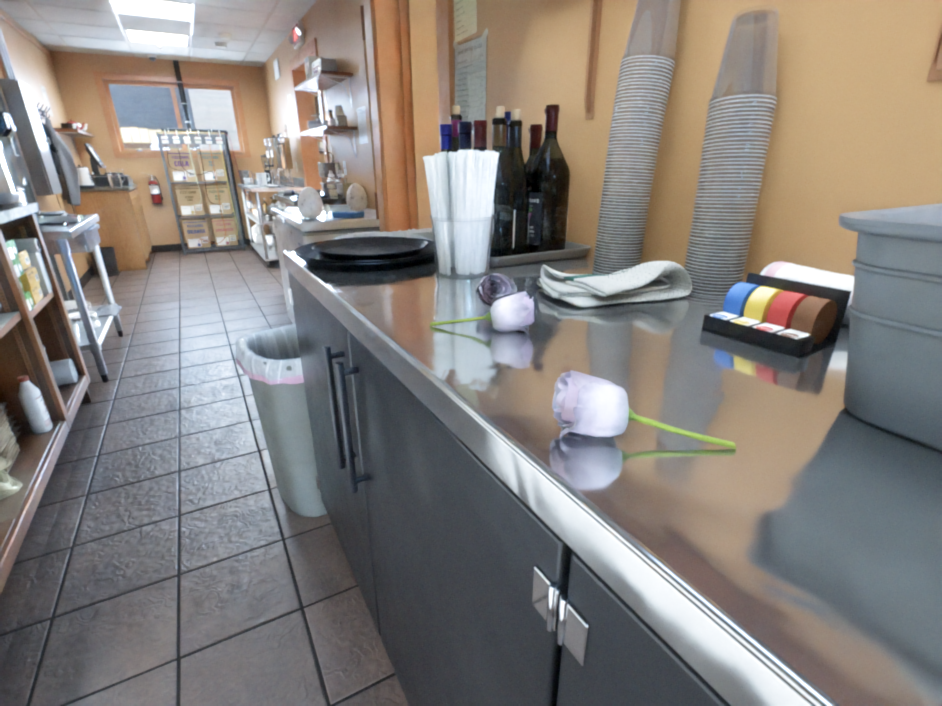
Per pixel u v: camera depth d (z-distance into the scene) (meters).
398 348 0.607
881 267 0.380
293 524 1.667
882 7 0.640
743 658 0.235
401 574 0.825
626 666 0.324
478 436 0.448
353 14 3.344
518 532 0.423
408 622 0.846
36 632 1.287
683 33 0.886
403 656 0.935
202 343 3.356
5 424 1.745
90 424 2.317
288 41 5.100
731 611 0.251
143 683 1.159
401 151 2.316
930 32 0.605
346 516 1.213
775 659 0.224
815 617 0.247
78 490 1.848
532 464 0.376
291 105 5.538
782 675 0.220
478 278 0.975
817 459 0.378
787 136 0.768
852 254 0.722
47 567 1.495
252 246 6.777
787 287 0.645
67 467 1.989
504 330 0.652
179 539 1.606
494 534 0.468
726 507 0.326
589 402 0.380
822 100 0.718
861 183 0.696
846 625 0.243
